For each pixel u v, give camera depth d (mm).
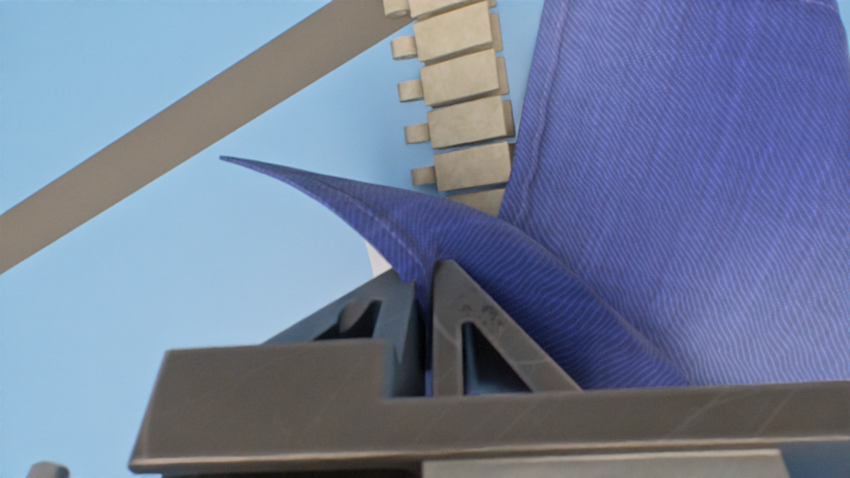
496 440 72
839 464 73
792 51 180
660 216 192
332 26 213
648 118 193
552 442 72
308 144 220
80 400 251
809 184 180
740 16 184
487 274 138
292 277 227
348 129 216
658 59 192
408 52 200
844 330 184
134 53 229
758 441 69
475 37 188
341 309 109
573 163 193
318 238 223
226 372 82
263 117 222
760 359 194
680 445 70
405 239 124
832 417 70
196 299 236
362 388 79
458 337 114
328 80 216
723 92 186
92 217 240
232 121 224
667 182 192
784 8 182
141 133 232
